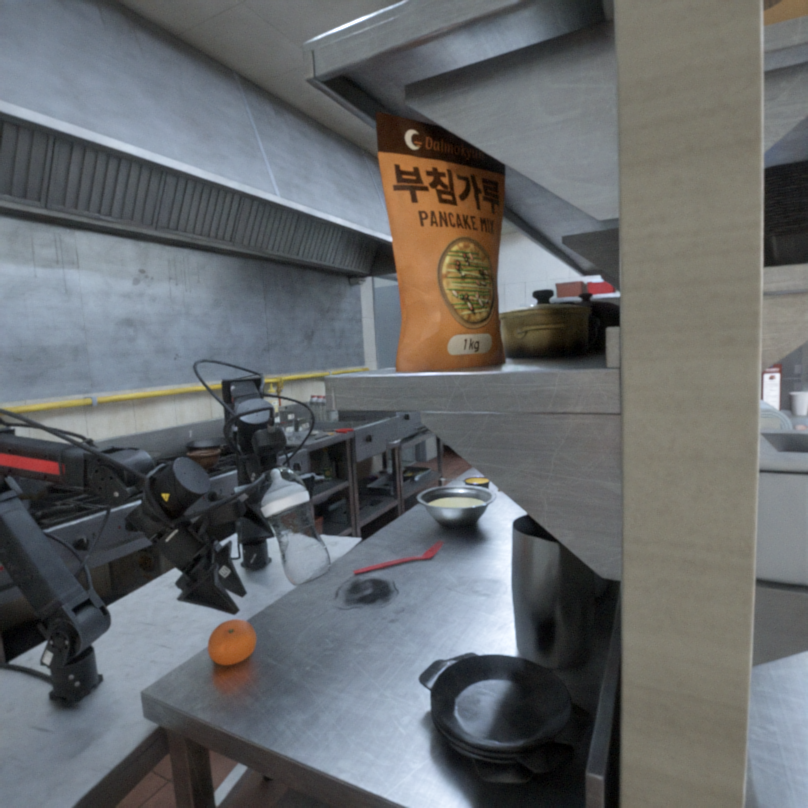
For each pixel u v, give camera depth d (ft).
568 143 1.366
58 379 7.380
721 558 1.056
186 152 5.815
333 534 9.977
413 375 1.458
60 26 4.862
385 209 10.305
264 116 7.549
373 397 1.530
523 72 1.398
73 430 7.582
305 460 8.854
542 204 3.297
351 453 10.323
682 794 1.147
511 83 1.417
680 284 1.034
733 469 1.028
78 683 2.425
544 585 2.166
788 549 1.391
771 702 1.921
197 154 5.967
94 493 2.261
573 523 1.482
